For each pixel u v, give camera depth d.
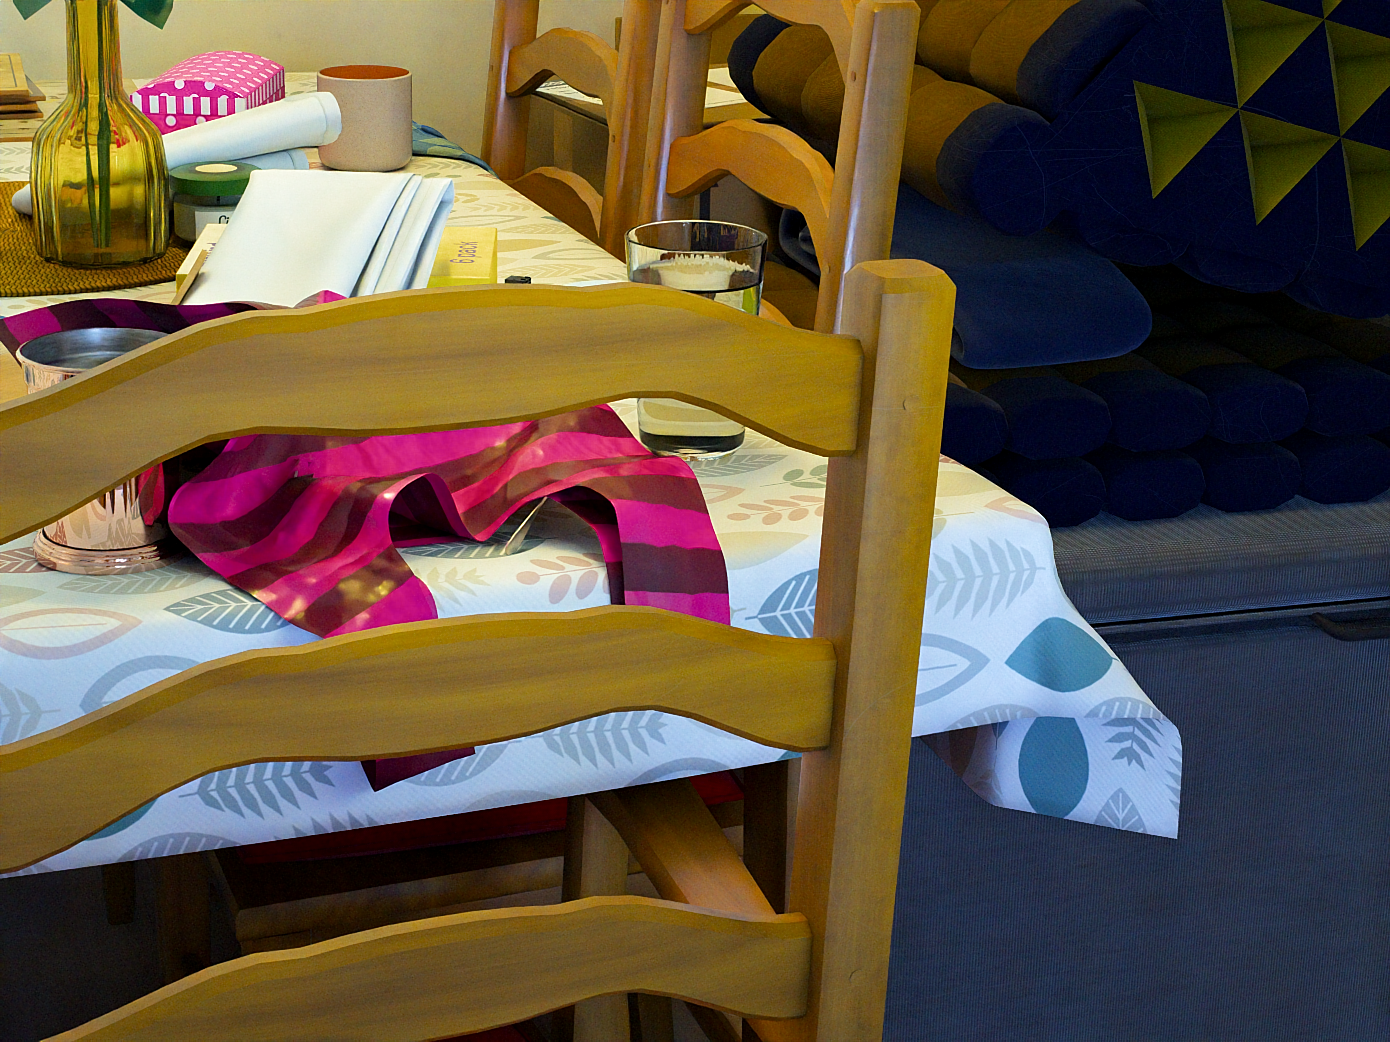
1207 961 2.162
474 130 2.850
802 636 1.363
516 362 0.910
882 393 0.980
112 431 0.869
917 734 1.389
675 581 1.327
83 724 0.916
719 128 1.964
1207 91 1.983
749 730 1.020
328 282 1.576
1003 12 2.071
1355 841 2.168
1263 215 2.034
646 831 1.351
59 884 2.685
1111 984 2.141
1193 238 2.020
